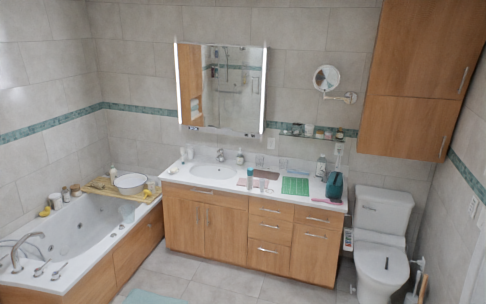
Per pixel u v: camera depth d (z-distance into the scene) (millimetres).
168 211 2920
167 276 2896
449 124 2317
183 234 2966
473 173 1979
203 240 2922
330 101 2678
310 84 2676
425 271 2586
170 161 3378
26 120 2595
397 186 2773
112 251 2533
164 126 3244
